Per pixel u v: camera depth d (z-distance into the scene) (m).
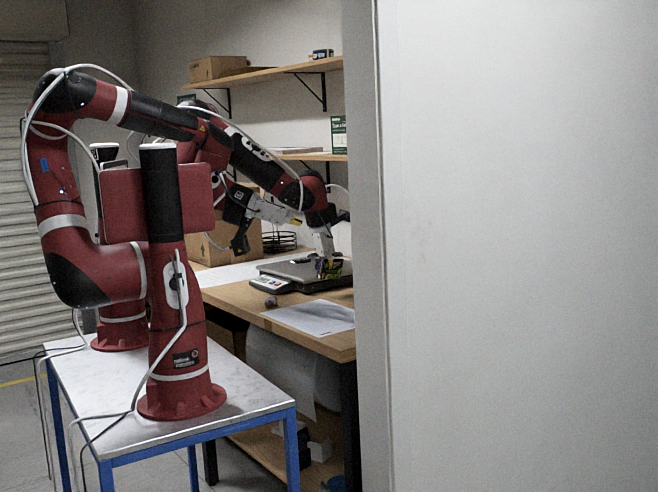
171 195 1.449
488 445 1.699
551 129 1.690
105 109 1.518
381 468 1.523
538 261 1.725
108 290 1.459
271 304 2.122
